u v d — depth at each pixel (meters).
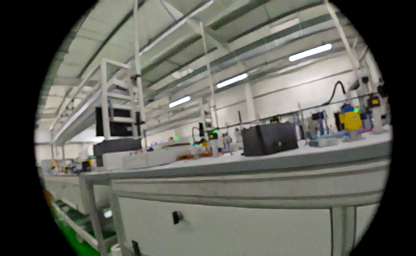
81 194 1.102
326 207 0.259
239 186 0.348
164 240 0.494
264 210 0.320
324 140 0.312
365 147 0.221
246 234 0.342
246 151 0.400
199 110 3.386
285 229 0.297
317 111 0.702
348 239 0.233
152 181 0.511
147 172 0.514
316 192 0.267
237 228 0.353
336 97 5.203
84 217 2.619
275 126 0.378
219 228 0.379
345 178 0.242
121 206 0.639
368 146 0.219
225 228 0.370
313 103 5.628
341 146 0.263
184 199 0.437
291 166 0.285
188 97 8.326
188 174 0.419
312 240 0.269
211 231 0.392
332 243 0.267
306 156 0.271
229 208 0.363
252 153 0.378
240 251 0.350
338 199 0.248
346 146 0.249
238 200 0.350
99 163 0.904
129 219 0.608
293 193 0.289
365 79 1.606
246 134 0.393
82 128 2.763
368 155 0.219
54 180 1.875
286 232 0.296
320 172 0.264
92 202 0.966
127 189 0.601
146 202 0.536
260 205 0.323
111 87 1.639
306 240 0.275
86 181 0.958
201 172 0.395
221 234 0.377
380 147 0.208
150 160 0.583
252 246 0.334
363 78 1.619
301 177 0.286
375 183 0.215
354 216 0.232
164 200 0.482
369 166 0.222
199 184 0.407
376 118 0.345
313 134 0.928
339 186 0.247
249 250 0.338
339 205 0.246
